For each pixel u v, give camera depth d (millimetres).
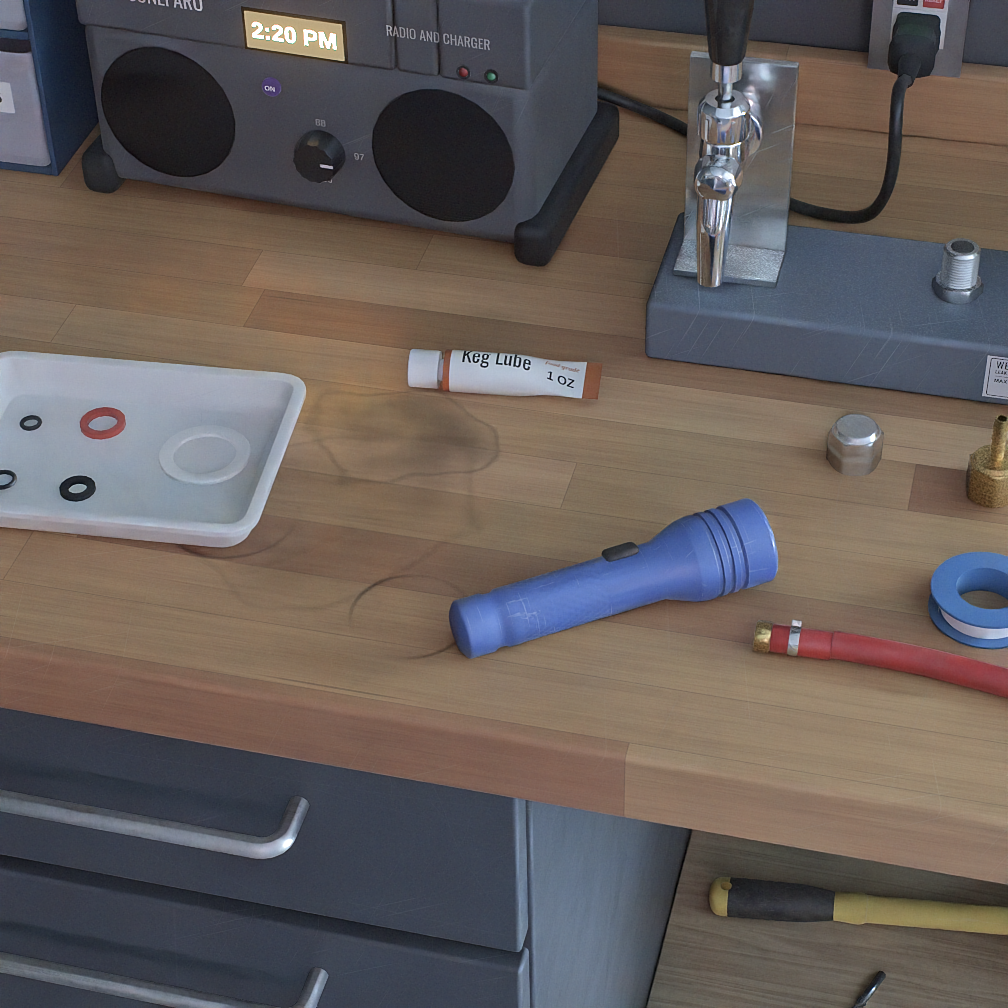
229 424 1279
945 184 1460
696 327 1300
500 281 1388
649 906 1742
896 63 1399
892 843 1074
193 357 1335
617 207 1448
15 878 1299
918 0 1413
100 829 1186
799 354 1294
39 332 1358
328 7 1331
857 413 1281
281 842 1168
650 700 1112
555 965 1331
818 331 1280
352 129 1380
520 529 1211
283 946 1275
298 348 1340
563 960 1358
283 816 1182
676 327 1303
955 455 1251
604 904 1497
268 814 1206
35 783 1239
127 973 1330
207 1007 1264
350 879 1223
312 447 1268
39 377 1306
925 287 1304
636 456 1256
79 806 1188
